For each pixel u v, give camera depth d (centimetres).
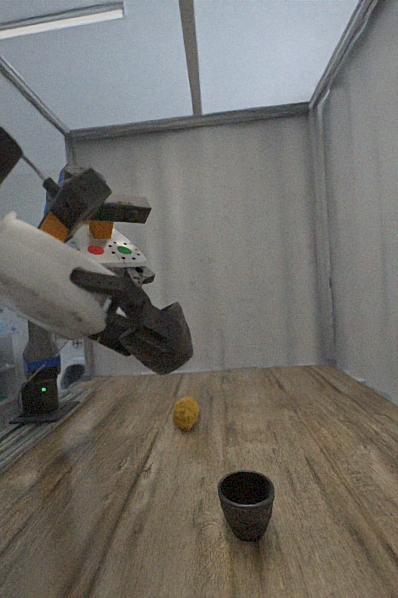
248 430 65.9
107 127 113.5
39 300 21.5
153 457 57.8
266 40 168.8
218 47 171.0
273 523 39.5
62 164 302.0
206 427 68.9
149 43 164.7
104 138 118.5
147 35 159.6
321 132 277.2
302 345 117.1
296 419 69.4
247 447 58.8
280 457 54.5
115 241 41.1
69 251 22.4
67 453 61.8
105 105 214.7
